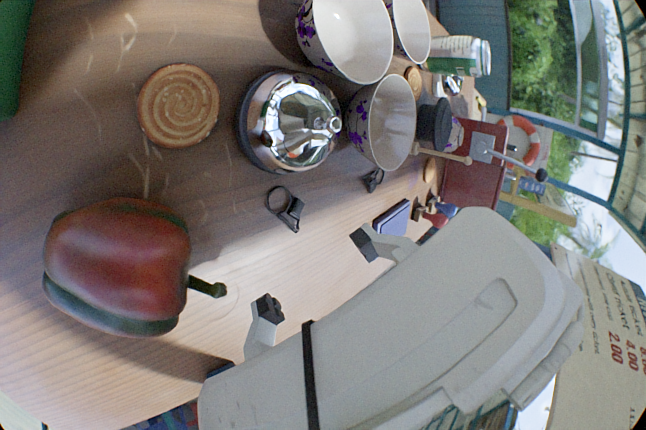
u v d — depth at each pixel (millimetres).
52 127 60
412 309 82
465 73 245
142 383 139
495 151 401
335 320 96
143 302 70
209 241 163
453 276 81
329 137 147
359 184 276
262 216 192
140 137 105
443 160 503
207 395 91
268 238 204
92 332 100
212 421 77
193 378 185
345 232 289
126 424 122
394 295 90
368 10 144
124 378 123
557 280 52
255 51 135
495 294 68
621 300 142
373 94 164
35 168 57
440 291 80
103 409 101
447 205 462
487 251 79
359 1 136
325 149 153
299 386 79
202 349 185
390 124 242
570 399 80
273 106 124
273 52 144
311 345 89
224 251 175
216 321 189
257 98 127
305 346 90
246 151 149
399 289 91
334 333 92
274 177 187
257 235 194
